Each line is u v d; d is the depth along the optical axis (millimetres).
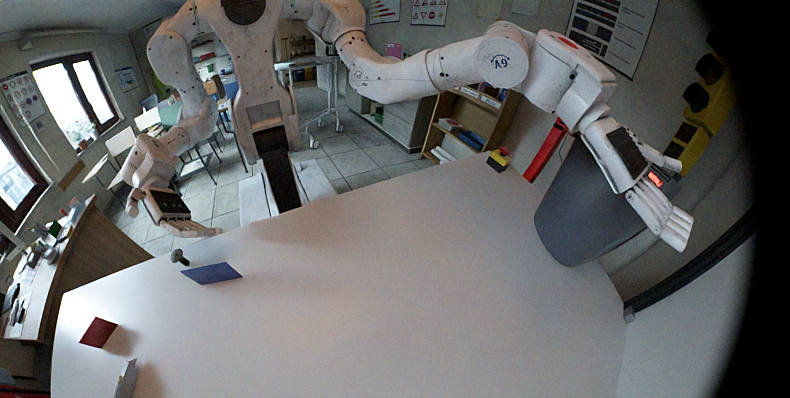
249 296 254
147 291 233
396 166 1673
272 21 287
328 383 175
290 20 3671
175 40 211
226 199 1407
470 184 431
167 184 263
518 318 195
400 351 199
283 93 465
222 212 1308
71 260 236
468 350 184
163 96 2575
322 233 335
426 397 150
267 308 243
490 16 608
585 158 144
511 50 106
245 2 221
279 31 3828
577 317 147
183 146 379
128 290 224
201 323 215
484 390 136
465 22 817
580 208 167
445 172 464
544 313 184
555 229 239
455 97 1292
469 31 842
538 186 864
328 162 1715
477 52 143
